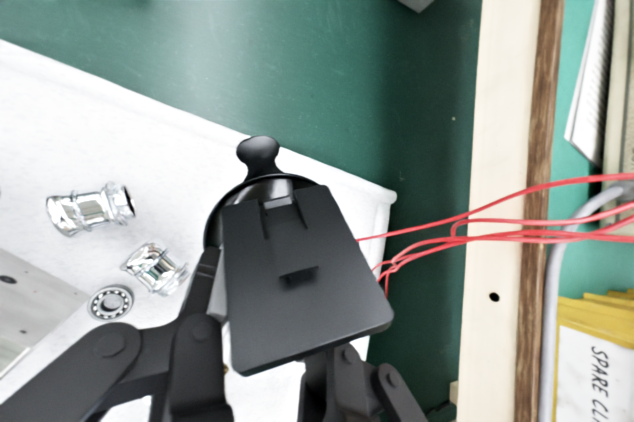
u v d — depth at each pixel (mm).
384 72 569
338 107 519
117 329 58
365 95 548
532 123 210
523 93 220
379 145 569
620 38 220
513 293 219
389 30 572
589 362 190
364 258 60
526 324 207
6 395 298
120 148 335
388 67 574
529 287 206
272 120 459
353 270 58
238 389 413
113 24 356
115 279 337
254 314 52
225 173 394
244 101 436
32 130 299
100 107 326
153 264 309
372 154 561
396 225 598
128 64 364
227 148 395
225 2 418
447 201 677
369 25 547
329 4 503
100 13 349
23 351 207
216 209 123
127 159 339
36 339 220
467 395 250
